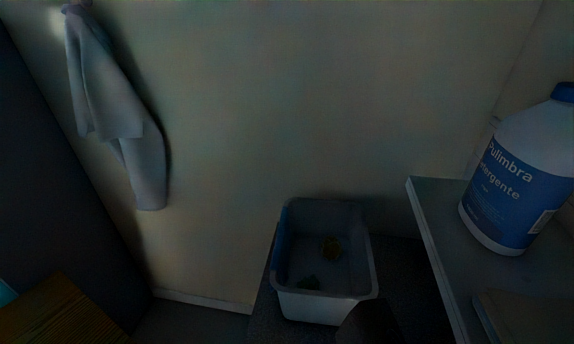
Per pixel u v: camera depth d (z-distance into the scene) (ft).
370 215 3.358
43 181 3.293
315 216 3.106
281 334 2.425
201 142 3.207
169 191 3.825
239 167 3.318
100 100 2.673
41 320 2.336
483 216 1.397
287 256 2.816
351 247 3.038
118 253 4.648
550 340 0.958
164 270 5.170
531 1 1.910
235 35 2.430
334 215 3.058
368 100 2.537
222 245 4.332
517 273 1.286
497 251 1.369
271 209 3.637
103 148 3.582
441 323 2.478
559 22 1.738
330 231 3.193
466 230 1.522
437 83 2.337
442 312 2.562
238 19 2.348
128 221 4.452
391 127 2.646
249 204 3.663
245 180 3.423
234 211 3.804
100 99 2.671
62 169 3.517
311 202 3.008
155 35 2.570
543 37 1.862
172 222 4.234
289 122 2.829
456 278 1.270
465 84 2.299
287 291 2.089
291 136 2.922
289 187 3.349
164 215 4.170
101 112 2.706
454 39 2.128
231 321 5.378
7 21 2.784
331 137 2.836
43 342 2.186
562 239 1.454
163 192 3.513
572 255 1.366
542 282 1.244
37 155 3.197
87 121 2.868
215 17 2.374
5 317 2.364
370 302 1.824
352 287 2.670
